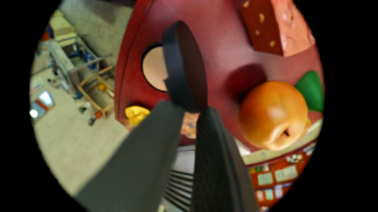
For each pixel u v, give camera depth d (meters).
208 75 0.100
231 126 0.149
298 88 0.050
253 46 0.061
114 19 0.742
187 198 0.104
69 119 0.581
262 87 0.057
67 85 0.585
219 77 0.098
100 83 1.104
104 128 0.912
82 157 0.487
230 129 0.156
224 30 0.063
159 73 0.101
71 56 0.773
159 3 0.059
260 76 0.077
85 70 1.059
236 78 0.091
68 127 0.527
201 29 0.070
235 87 0.098
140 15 0.070
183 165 0.203
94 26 0.816
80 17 0.665
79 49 0.826
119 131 1.046
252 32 0.050
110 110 1.092
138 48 0.099
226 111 0.128
